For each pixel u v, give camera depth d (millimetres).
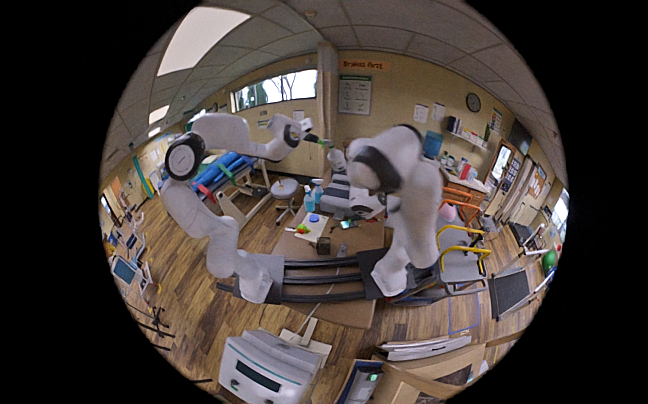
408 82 1247
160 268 696
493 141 1062
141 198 1555
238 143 318
